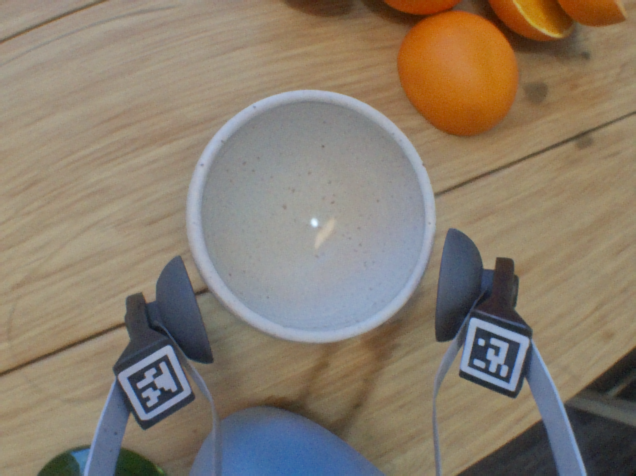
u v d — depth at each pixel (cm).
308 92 16.0
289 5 23.1
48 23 20.0
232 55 22.3
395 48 24.5
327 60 23.5
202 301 21.7
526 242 26.2
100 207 20.6
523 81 26.6
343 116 17.7
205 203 17.9
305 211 22.1
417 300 24.3
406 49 23.6
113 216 20.7
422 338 24.4
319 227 22.2
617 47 29.2
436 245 24.7
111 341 20.5
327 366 23.0
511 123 26.2
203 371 21.6
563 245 26.9
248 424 17.4
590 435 118.3
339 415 23.1
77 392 20.0
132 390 12.5
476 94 22.4
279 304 19.7
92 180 20.5
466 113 23.1
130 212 21.0
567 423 9.4
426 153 24.7
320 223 22.2
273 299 19.9
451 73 22.2
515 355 12.3
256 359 22.2
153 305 15.7
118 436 11.7
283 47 22.9
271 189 21.6
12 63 19.5
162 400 13.2
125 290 20.8
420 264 16.8
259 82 22.6
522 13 22.9
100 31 20.7
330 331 16.0
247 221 21.3
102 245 20.6
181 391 13.6
